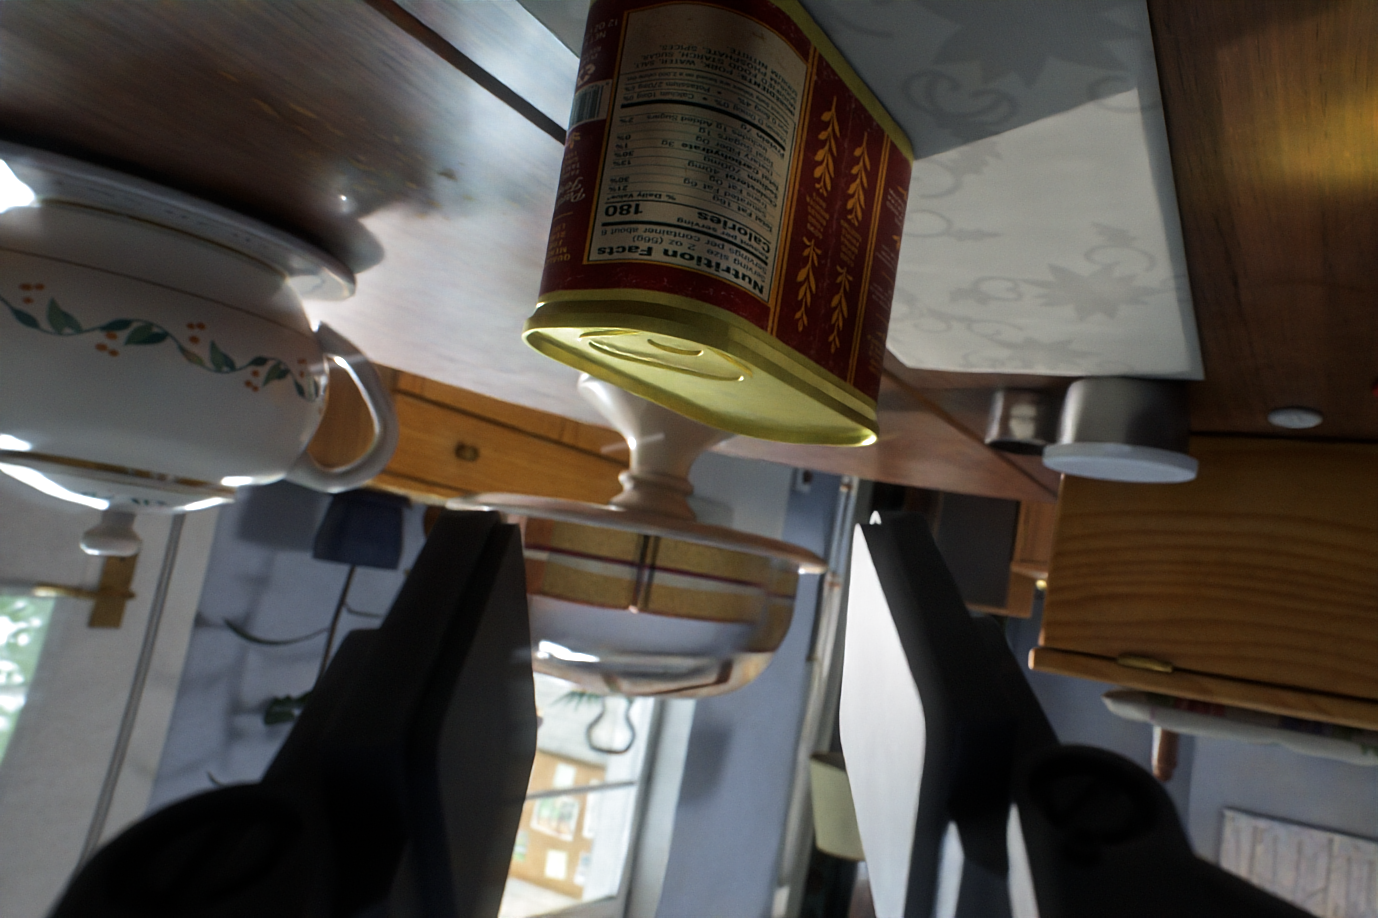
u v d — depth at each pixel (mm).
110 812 1692
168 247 429
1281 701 521
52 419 406
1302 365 420
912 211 319
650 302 200
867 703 101
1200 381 464
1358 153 252
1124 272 341
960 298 392
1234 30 212
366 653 75
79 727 1651
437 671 76
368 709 69
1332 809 5029
